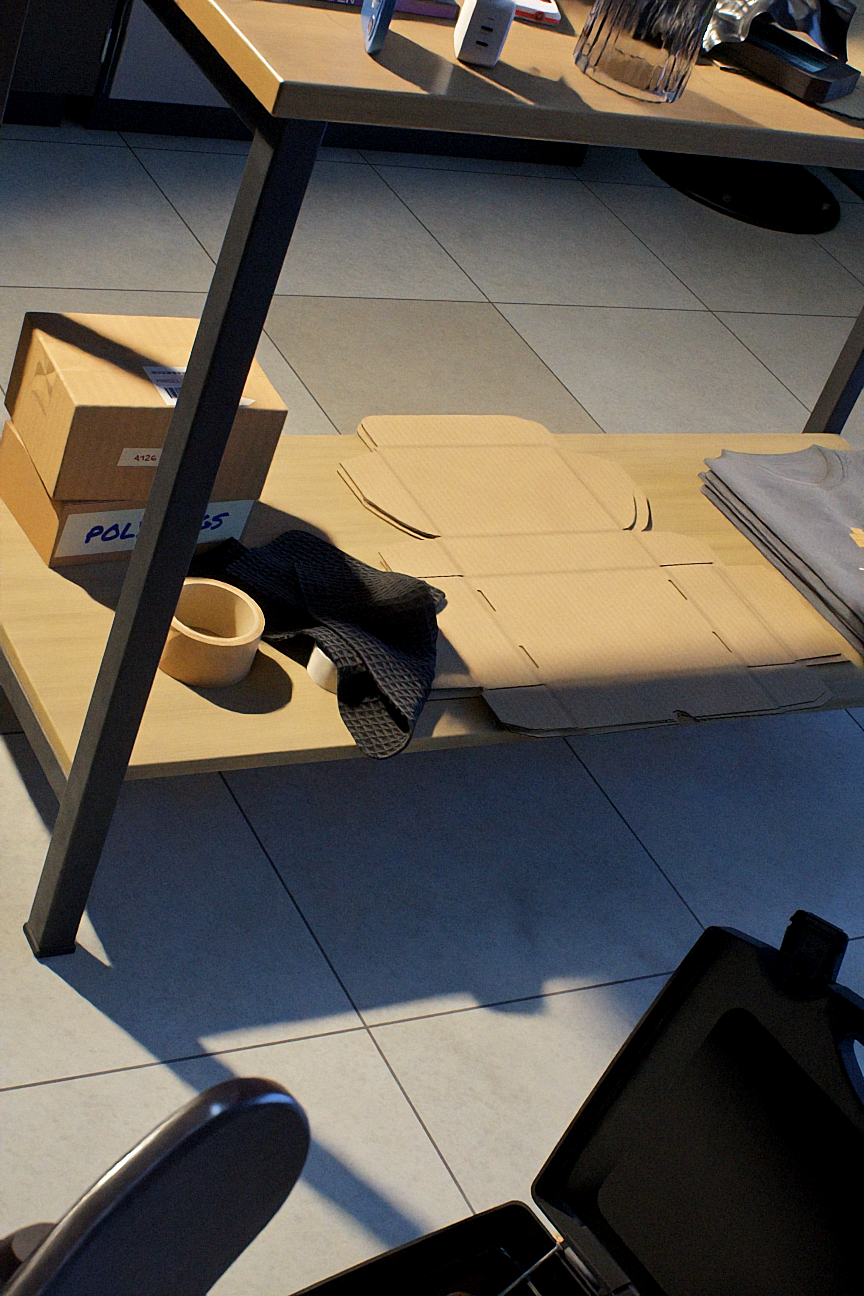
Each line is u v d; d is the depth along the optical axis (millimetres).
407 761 2109
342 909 1910
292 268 2882
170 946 1806
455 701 1902
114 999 1738
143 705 1608
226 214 2950
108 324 1892
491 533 2131
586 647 2021
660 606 2122
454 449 2241
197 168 3040
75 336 1858
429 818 2050
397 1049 1794
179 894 1859
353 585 1969
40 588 1841
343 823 2004
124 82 2932
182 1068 1702
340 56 1334
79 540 1866
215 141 3133
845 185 3849
